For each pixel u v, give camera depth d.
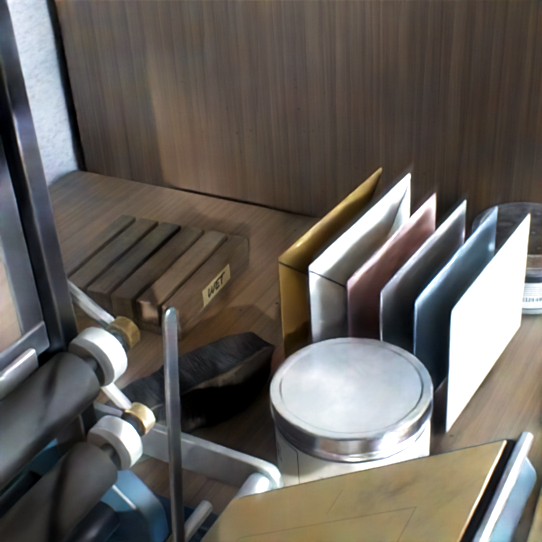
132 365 0.775
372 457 0.582
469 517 0.343
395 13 0.839
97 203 1.031
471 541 0.335
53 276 0.492
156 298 0.801
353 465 0.584
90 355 0.507
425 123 0.879
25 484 0.589
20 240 0.474
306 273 0.708
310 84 0.920
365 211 0.771
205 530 0.579
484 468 0.366
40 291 0.498
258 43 0.925
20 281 0.480
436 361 0.691
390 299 0.655
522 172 0.856
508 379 0.728
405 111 0.883
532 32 0.788
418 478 0.390
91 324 0.831
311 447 0.585
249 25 0.920
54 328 0.509
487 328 0.691
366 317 0.693
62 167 1.126
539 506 0.605
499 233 0.801
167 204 1.017
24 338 0.492
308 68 0.912
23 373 0.488
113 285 0.823
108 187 1.063
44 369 0.481
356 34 0.869
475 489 0.356
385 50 0.862
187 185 1.066
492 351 0.717
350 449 0.576
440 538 0.341
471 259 0.704
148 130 1.053
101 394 0.746
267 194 1.015
